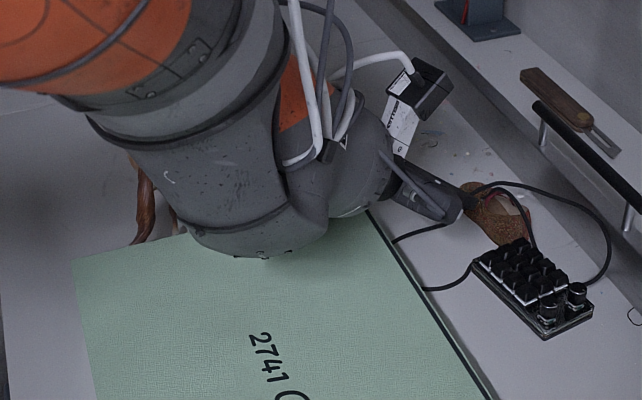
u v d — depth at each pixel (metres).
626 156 1.053
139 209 0.880
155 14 0.347
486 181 1.021
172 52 0.403
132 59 0.368
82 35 0.314
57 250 0.947
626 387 0.765
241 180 0.557
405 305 0.791
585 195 0.891
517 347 0.811
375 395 0.708
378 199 0.791
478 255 0.918
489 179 1.024
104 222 0.984
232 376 0.730
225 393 0.715
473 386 0.711
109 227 0.976
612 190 0.999
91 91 0.396
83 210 1.003
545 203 0.970
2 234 0.972
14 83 0.333
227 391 0.717
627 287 0.845
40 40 0.302
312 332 0.768
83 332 0.775
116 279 0.831
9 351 0.827
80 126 1.149
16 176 1.062
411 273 0.899
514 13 1.373
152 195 0.880
